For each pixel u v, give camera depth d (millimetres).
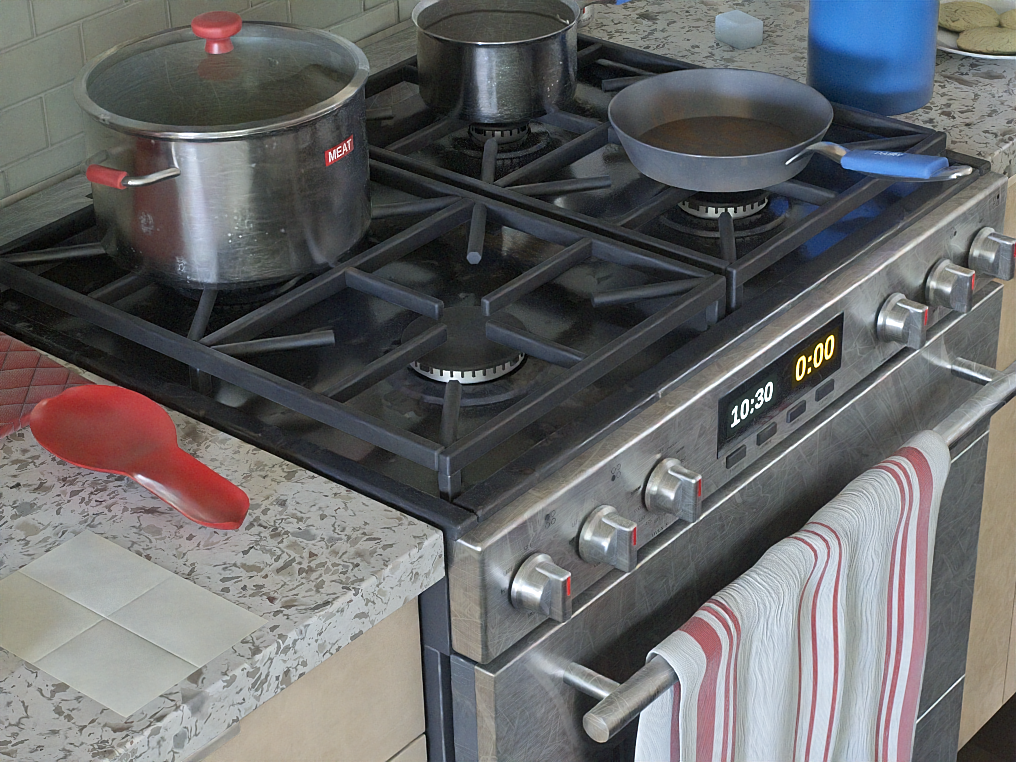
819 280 1833
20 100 1938
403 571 1507
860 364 1896
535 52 2025
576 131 2066
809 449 1855
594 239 1841
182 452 1594
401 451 1580
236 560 1505
